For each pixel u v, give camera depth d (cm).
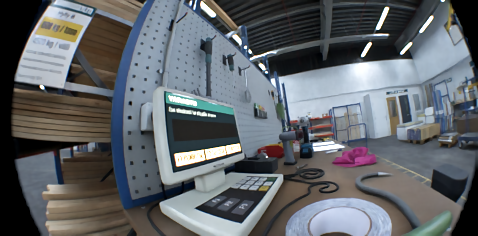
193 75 48.7
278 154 81.5
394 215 8.2
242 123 80.4
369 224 7.3
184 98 28.0
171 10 37.3
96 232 24.3
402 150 193.0
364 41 507.3
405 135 239.3
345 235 10.7
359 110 581.6
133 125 26.3
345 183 27.3
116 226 40.4
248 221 16.7
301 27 498.1
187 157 24.5
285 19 457.4
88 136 30.1
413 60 348.5
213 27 63.8
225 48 73.7
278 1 359.4
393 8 197.9
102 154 163.0
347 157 41.7
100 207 41.8
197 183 29.6
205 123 32.3
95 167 86.0
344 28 435.4
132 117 26.3
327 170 41.5
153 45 32.2
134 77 28.8
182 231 16.5
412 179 12.1
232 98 73.8
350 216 11.5
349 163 40.3
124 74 23.9
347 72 624.0
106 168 100.3
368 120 549.1
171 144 22.1
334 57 661.1
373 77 539.8
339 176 33.1
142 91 31.3
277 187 31.5
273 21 479.6
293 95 776.8
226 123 40.6
